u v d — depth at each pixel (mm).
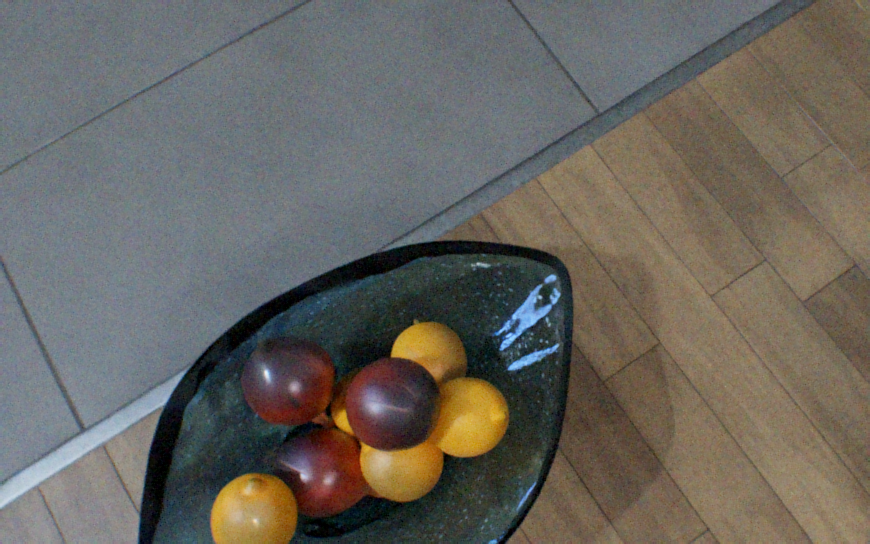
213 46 875
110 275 793
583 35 881
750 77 865
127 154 834
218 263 797
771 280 793
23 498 725
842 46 877
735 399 756
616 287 790
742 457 739
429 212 815
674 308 784
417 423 562
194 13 888
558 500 727
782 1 893
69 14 889
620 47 877
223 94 856
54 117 848
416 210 816
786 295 788
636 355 769
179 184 824
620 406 754
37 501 724
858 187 825
